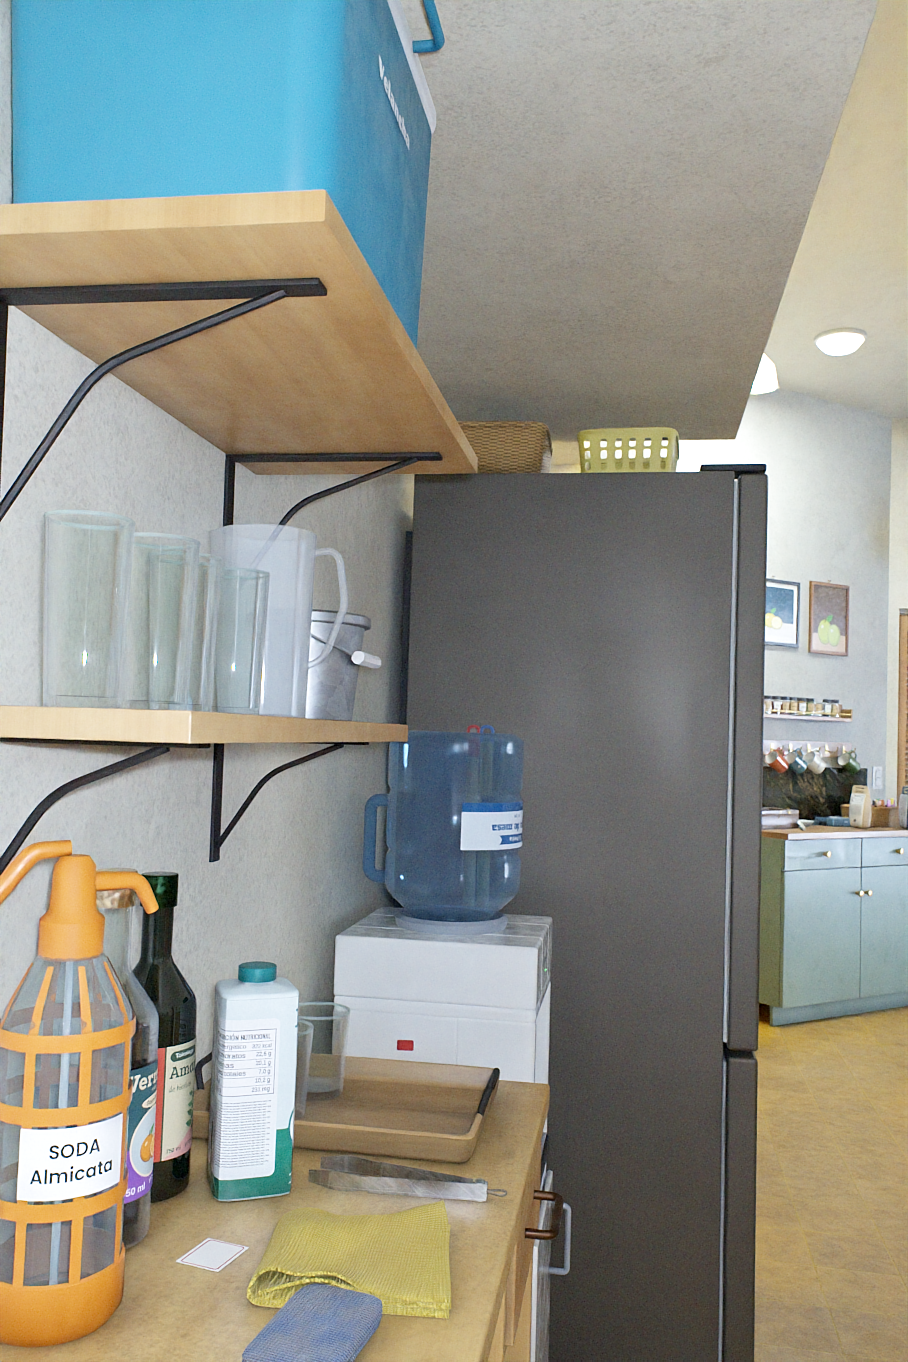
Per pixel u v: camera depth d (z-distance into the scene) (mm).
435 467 1415
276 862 1617
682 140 1311
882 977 5409
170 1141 1017
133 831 1155
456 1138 1118
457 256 1644
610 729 2180
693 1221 2111
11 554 921
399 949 1733
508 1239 963
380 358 1010
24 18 842
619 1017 2151
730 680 2158
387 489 2257
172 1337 794
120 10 827
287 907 1673
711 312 1828
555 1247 2151
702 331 1913
